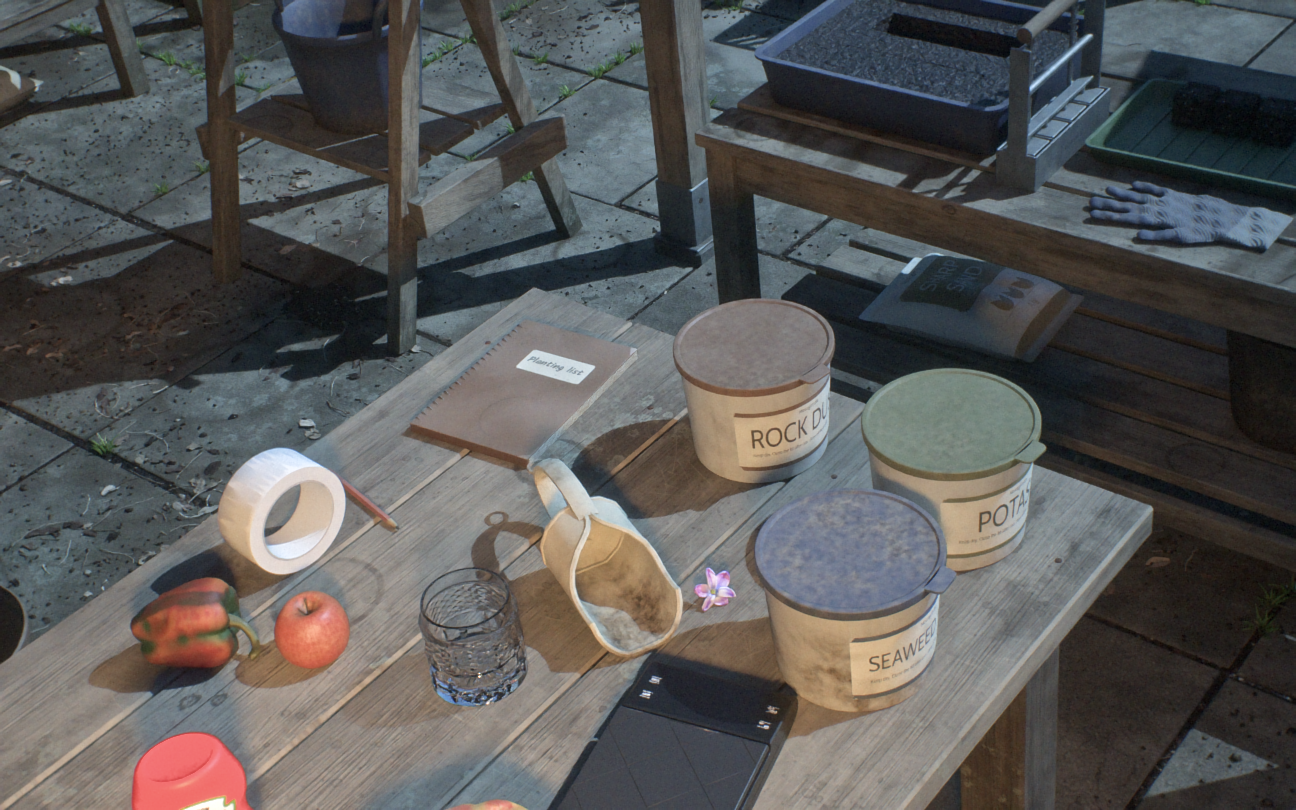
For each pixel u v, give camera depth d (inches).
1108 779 93.82
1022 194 95.10
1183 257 88.58
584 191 150.59
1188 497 111.15
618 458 69.66
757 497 66.84
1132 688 98.74
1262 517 109.08
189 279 145.09
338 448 72.09
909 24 108.67
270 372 132.80
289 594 65.11
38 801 58.30
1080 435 102.02
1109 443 101.19
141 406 130.93
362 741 58.77
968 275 111.74
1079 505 64.66
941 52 103.89
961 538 61.37
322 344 135.04
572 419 71.60
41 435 129.14
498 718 58.94
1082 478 100.66
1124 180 95.10
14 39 162.84
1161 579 105.51
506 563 65.36
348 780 57.47
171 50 182.20
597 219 146.54
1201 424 101.70
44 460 126.72
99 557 117.24
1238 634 101.43
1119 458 100.43
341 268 144.16
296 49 130.40
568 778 56.50
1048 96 101.22
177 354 136.16
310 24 136.93
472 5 127.83
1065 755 95.36
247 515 63.68
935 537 56.93
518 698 59.59
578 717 58.58
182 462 124.83
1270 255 87.80
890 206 99.14
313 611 61.24
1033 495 65.36
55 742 60.34
